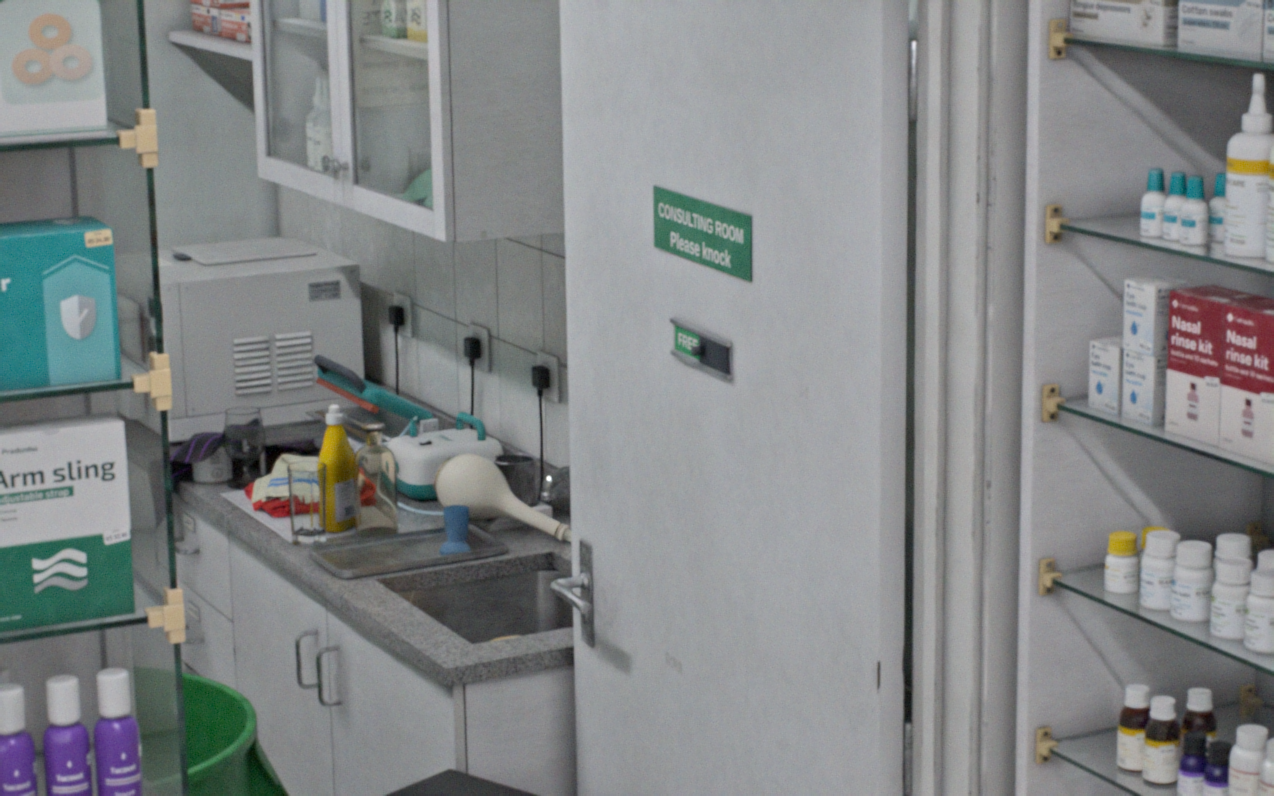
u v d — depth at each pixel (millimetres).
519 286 4914
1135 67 2887
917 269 3024
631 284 3688
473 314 5119
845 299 3102
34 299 2116
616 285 3738
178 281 5290
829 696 3250
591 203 3792
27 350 2121
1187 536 3050
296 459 4944
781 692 3376
